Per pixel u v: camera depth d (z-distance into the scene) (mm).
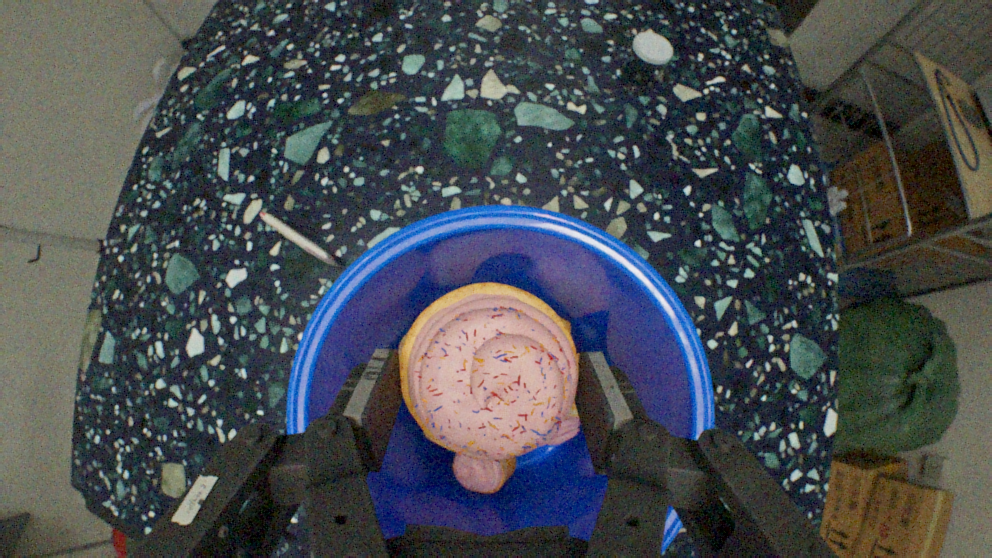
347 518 55
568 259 258
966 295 836
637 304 242
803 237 505
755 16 613
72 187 900
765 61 583
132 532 402
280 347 472
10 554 454
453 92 553
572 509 285
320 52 579
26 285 748
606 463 93
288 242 503
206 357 467
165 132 554
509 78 559
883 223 992
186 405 451
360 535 51
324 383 227
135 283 491
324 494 58
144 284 490
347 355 254
